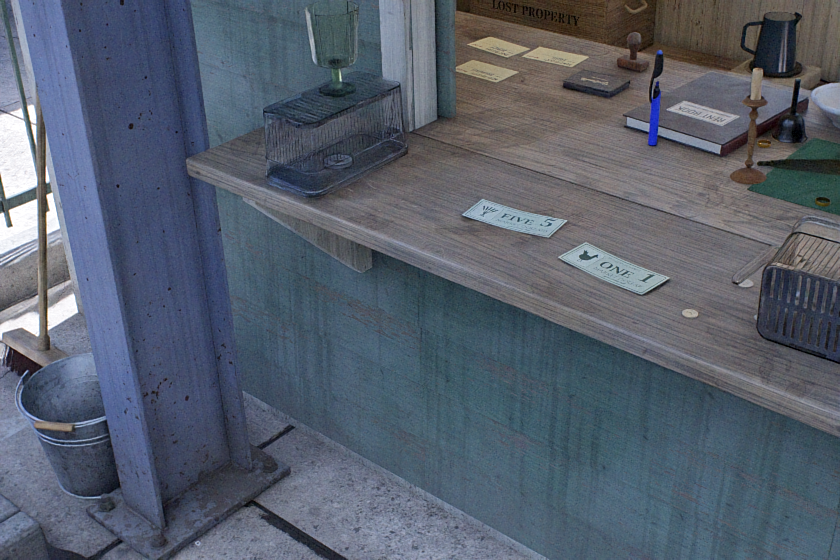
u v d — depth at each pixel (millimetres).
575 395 2141
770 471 1908
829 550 1896
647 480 2109
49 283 3529
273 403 2876
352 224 1830
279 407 2864
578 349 2097
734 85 2234
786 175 1930
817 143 2039
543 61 2455
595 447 2167
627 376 2042
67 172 2154
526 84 2341
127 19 2118
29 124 3377
